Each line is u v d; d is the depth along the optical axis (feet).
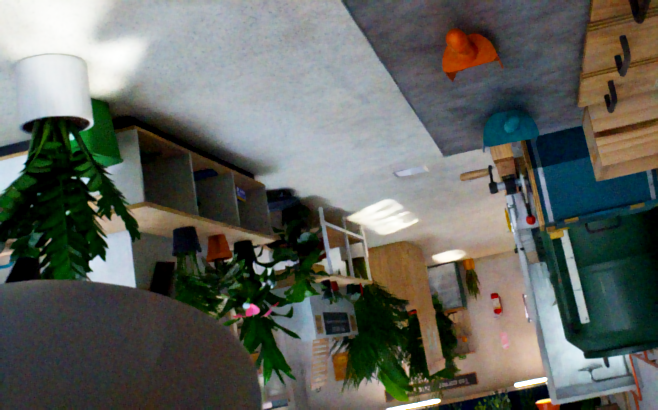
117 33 9.629
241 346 0.519
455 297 49.247
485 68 4.021
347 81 13.009
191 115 13.092
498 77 4.213
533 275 22.426
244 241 16.770
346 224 27.349
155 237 14.212
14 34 9.125
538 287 22.340
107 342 0.442
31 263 0.571
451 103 4.513
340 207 23.973
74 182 9.503
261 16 9.976
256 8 9.729
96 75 10.727
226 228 15.029
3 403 0.389
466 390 49.935
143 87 11.482
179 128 13.621
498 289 50.925
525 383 47.624
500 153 6.258
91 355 0.430
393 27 3.259
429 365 33.765
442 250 42.338
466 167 21.908
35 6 8.601
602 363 21.696
